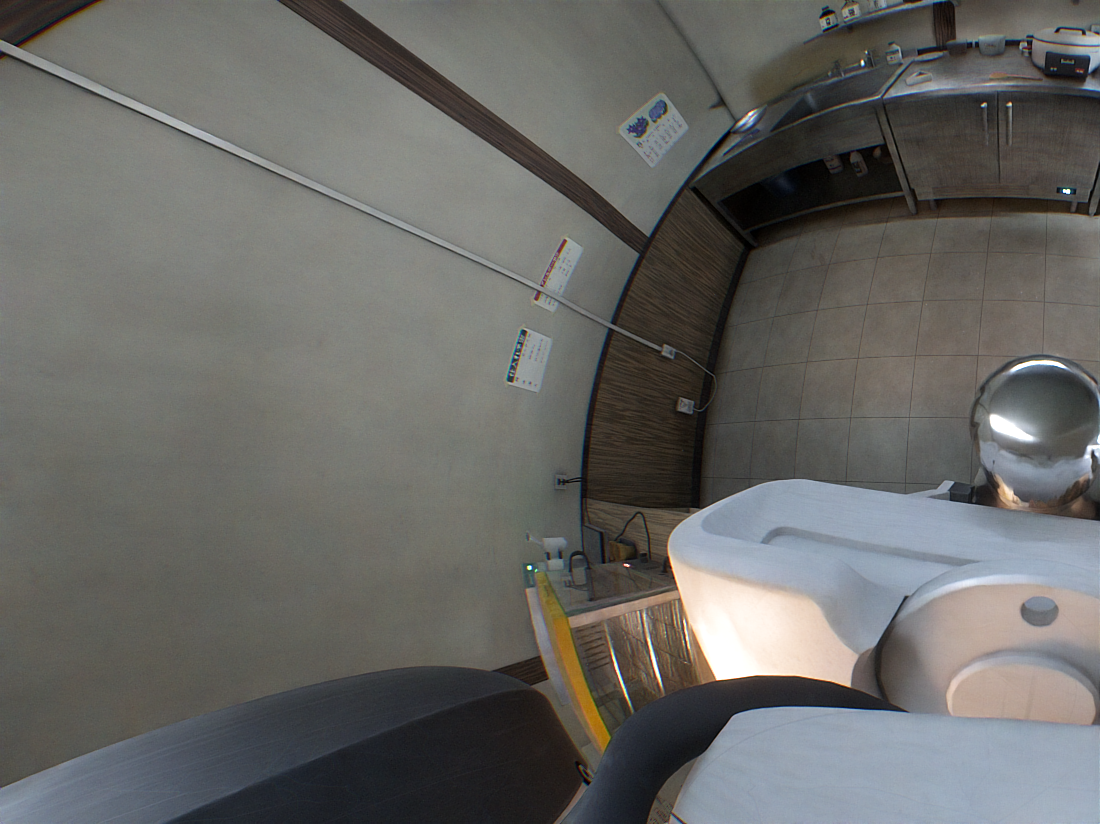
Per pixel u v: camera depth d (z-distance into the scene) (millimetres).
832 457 1556
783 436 1543
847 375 1568
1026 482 102
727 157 693
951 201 1616
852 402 1567
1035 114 933
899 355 1584
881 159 1308
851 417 1565
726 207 1100
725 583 51
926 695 68
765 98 584
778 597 51
